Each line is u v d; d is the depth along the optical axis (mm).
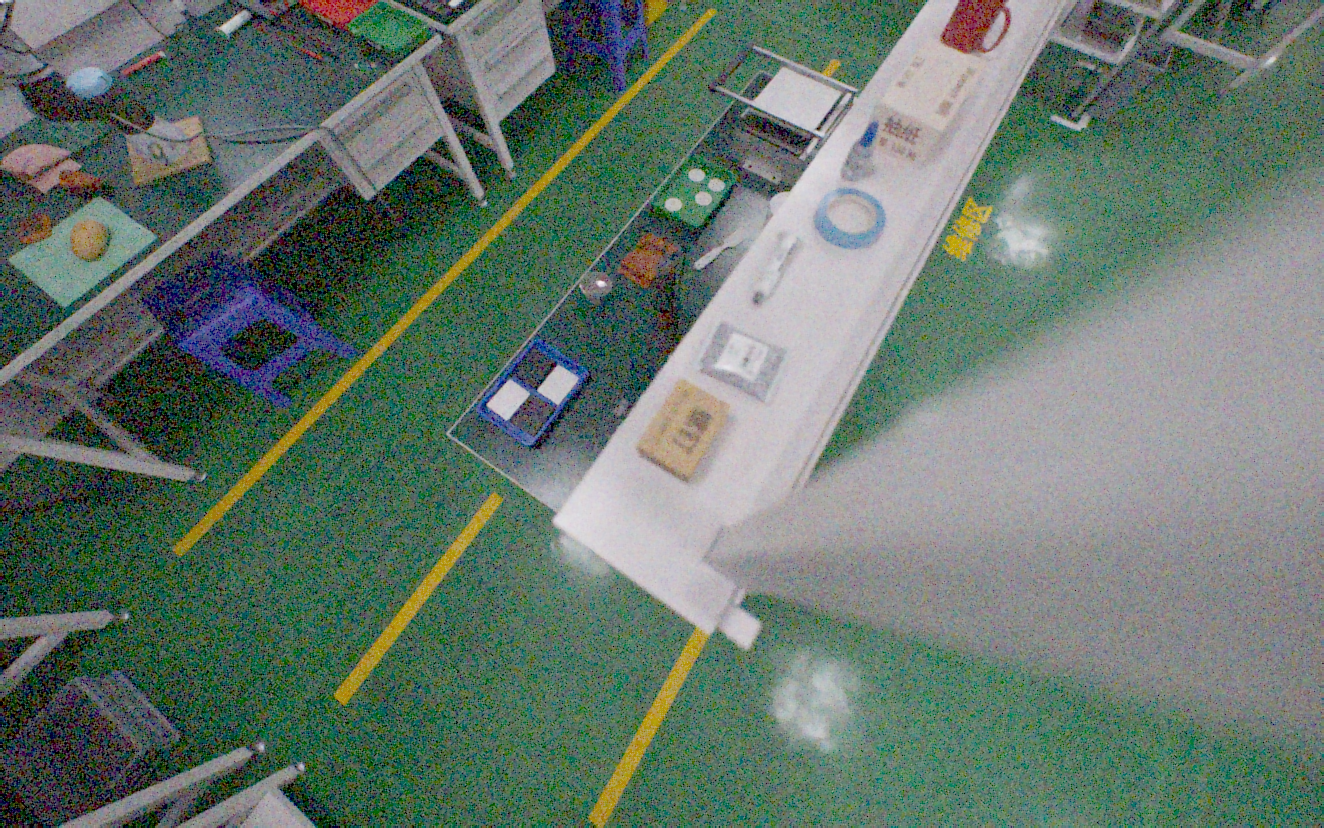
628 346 1133
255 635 1558
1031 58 863
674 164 2344
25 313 1146
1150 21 2807
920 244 738
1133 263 2156
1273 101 2565
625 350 1129
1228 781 1444
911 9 2822
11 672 1357
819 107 1257
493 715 1484
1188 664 70
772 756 1453
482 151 2360
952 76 771
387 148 1656
